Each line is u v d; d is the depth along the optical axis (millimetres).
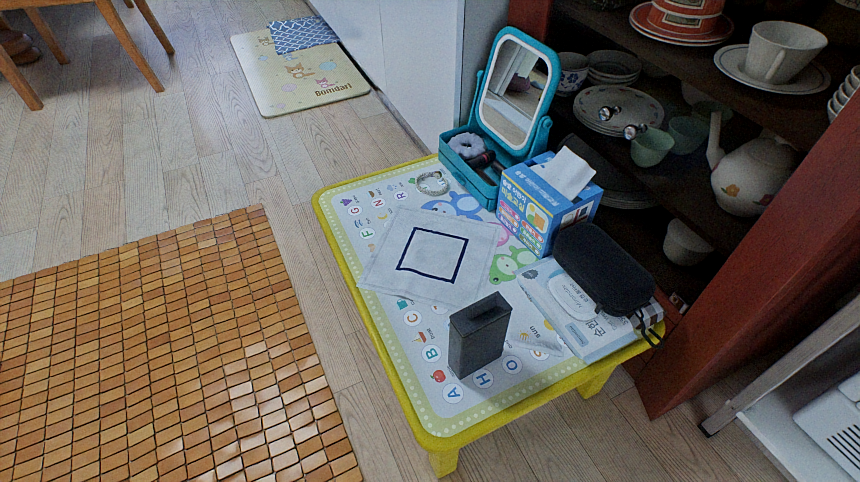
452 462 781
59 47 1872
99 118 1634
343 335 1024
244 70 1853
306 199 1335
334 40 2012
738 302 627
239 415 896
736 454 849
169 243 1210
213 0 2405
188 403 913
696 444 861
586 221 812
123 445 858
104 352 991
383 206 917
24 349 996
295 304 1075
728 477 822
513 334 715
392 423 890
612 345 684
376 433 877
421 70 1093
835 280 711
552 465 837
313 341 1014
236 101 1710
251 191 1360
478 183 886
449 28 894
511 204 824
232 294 1096
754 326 660
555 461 842
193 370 961
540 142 837
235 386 937
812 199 502
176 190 1365
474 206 916
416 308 749
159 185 1381
